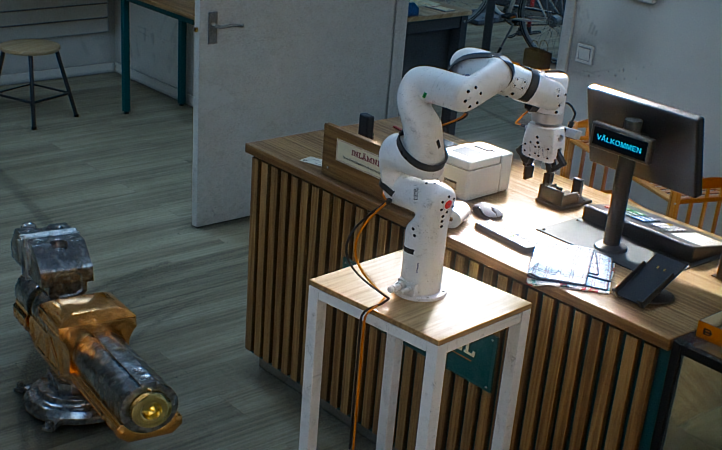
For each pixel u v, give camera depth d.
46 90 7.362
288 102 5.495
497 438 3.030
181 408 3.994
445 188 2.745
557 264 3.047
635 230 3.278
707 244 3.204
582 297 2.933
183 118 6.995
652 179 3.159
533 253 3.104
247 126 5.402
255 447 3.802
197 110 5.207
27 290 4.102
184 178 6.055
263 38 5.268
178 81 7.172
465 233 3.276
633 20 4.647
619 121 3.149
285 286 3.958
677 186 3.101
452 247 3.243
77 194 5.761
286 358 4.028
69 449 3.729
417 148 2.664
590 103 3.200
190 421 3.922
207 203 5.432
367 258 3.561
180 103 7.213
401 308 2.800
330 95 5.635
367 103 5.801
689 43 4.478
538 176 3.756
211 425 3.907
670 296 2.953
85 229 5.366
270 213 3.898
